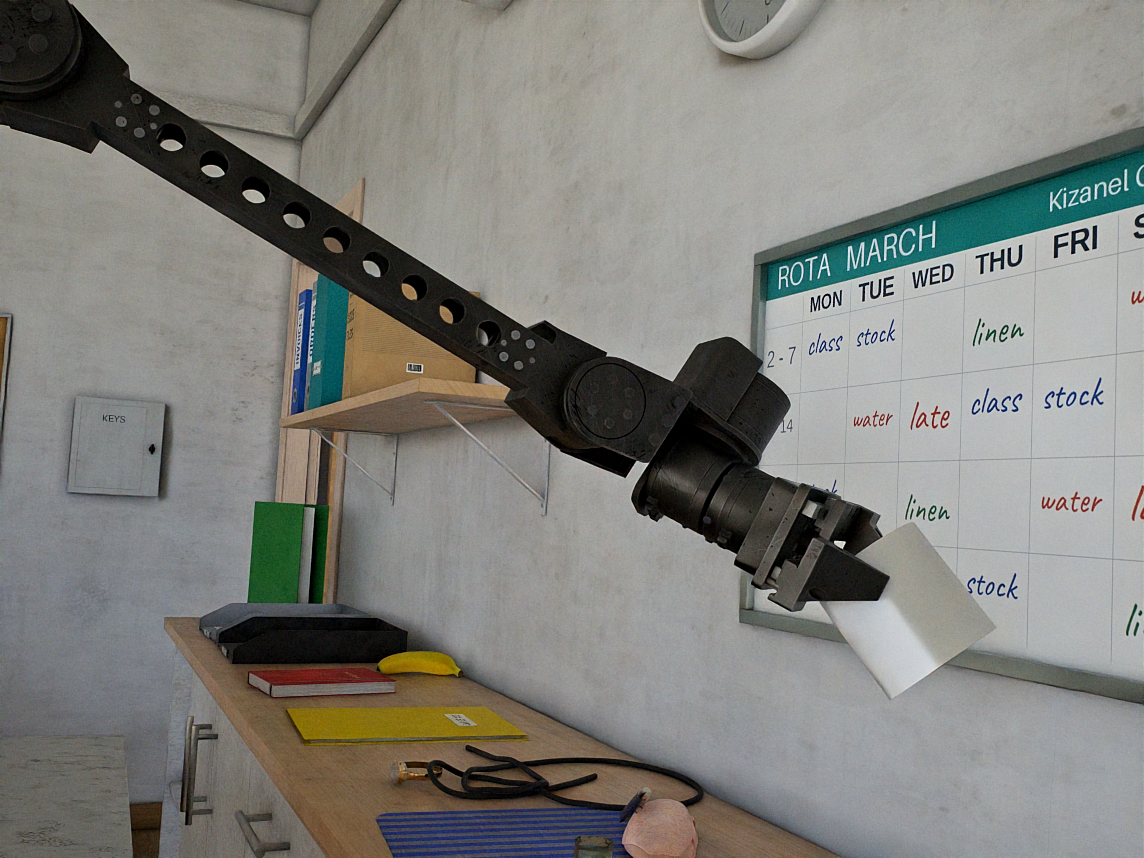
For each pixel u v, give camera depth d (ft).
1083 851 2.888
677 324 5.056
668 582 4.943
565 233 6.313
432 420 7.488
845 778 3.759
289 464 13.716
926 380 3.520
